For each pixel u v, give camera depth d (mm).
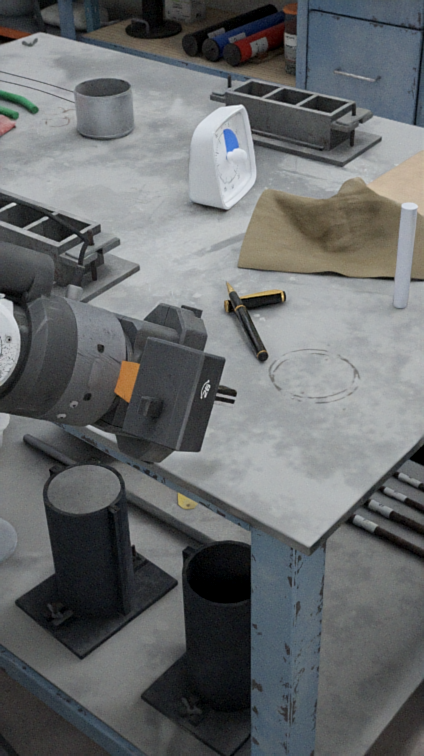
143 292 1091
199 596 1199
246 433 886
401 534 1572
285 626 913
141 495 1661
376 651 1387
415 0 2791
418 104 2957
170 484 928
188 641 1269
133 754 1271
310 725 1034
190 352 644
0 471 1720
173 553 1550
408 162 1347
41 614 1443
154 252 1166
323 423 895
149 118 1515
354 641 1402
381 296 1072
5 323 617
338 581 1494
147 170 1358
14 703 1612
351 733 1281
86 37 3803
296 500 813
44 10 4275
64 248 1068
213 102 1564
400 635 1408
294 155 1387
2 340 619
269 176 1332
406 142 1415
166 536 1581
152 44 3712
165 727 1295
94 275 1094
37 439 1765
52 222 1123
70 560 1370
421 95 2932
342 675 1355
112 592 1414
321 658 1379
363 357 978
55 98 1597
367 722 1294
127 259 1153
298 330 1021
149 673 1366
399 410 907
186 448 651
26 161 1393
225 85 1474
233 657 1238
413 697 1603
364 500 822
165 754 1263
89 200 1285
